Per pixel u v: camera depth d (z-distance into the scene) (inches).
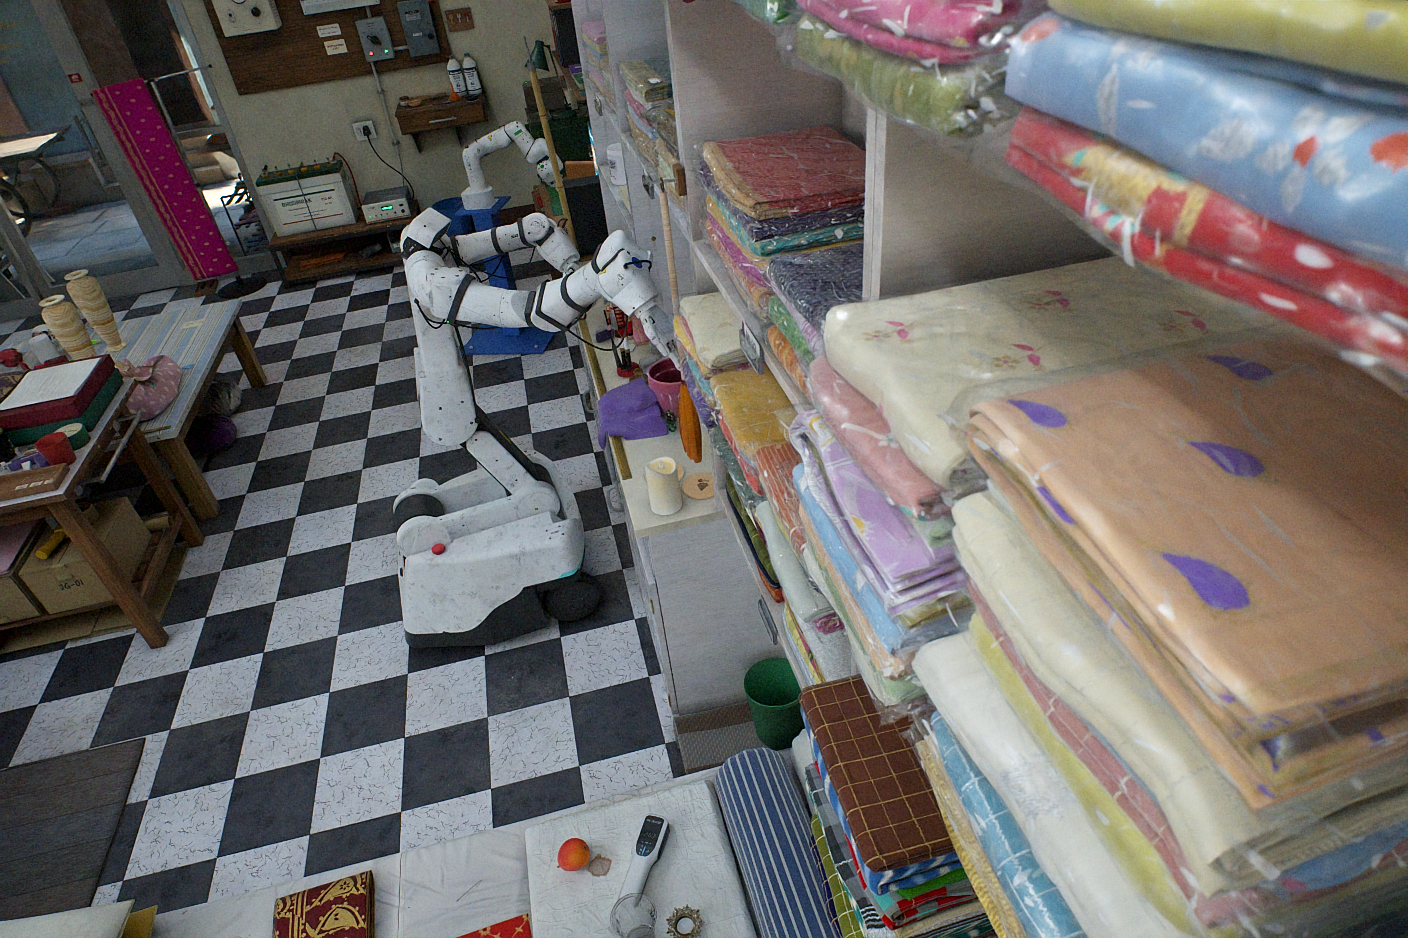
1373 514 13.26
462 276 77.84
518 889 76.91
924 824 32.83
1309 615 11.71
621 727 94.64
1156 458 14.88
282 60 193.82
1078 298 25.62
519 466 100.76
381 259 212.08
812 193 45.09
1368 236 7.67
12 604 104.98
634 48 80.75
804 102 55.83
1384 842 11.95
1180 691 12.19
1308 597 11.91
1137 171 10.70
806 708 38.03
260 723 99.53
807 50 20.57
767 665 88.99
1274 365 17.00
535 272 202.53
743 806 75.06
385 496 134.38
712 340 55.35
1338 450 14.62
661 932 70.35
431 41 196.51
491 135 154.99
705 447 84.39
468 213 156.96
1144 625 12.11
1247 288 9.28
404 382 164.34
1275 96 8.55
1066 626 15.43
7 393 104.09
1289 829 12.00
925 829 32.66
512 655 104.79
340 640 109.51
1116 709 13.79
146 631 109.17
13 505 92.45
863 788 34.20
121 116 184.40
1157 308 24.76
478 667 103.71
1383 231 7.49
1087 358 22.80
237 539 128.88
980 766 19.21
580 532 105.08
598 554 118.54
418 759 93.54
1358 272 8.05
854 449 23.73
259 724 99.43
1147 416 15.95
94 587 106.53
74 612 107.63
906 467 22.11
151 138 188.24
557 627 107.96
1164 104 9.93
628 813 79.57
